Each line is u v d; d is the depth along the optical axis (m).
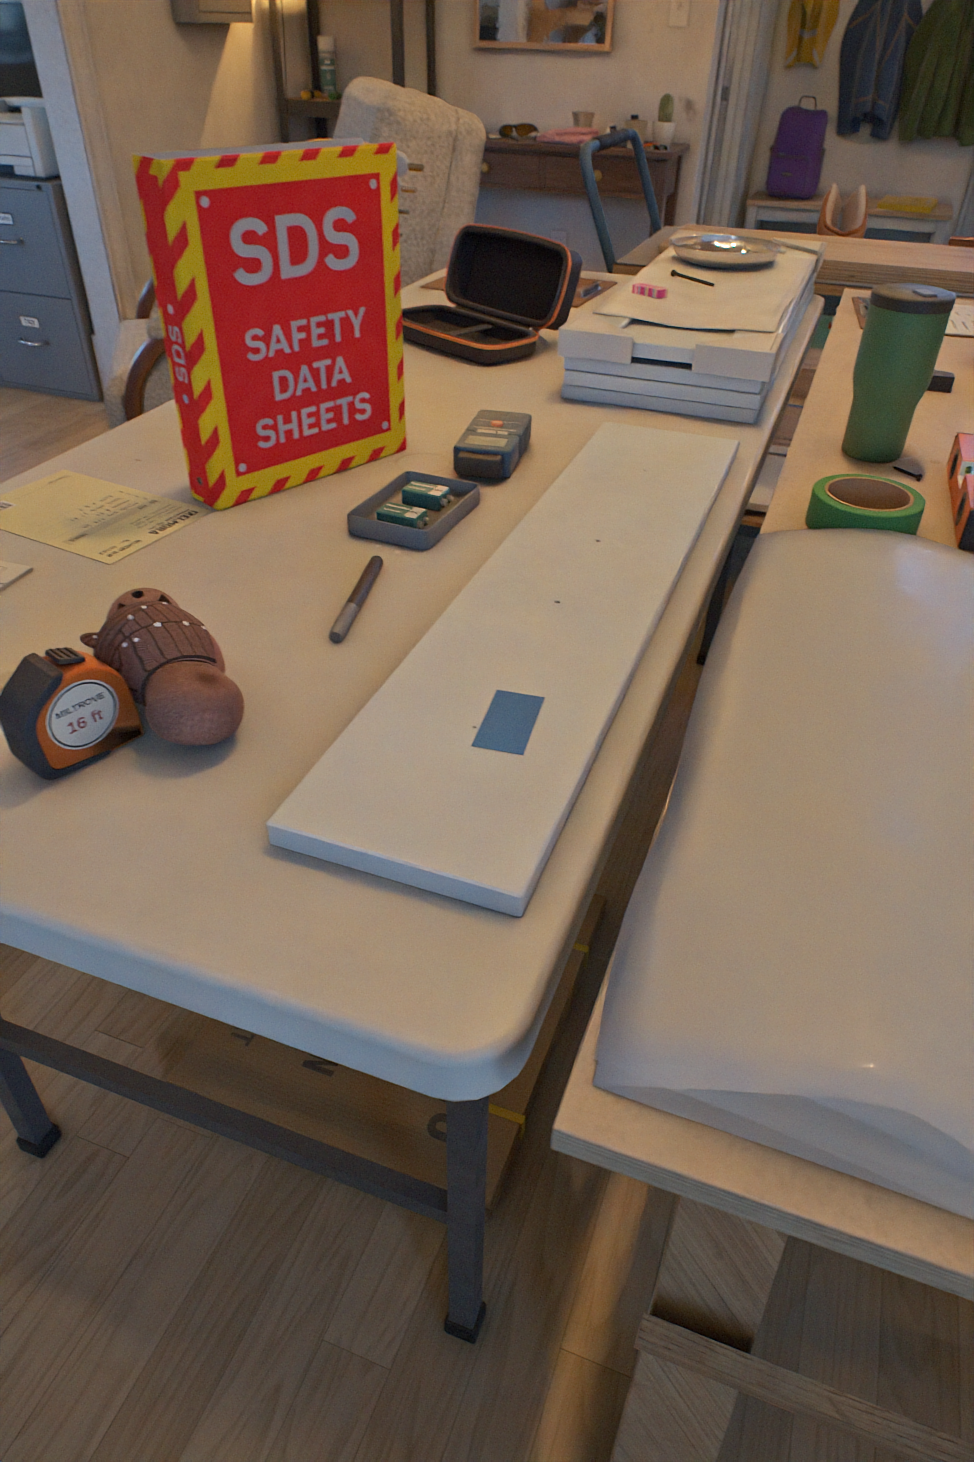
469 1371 1.029
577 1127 0.421
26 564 0.875
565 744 0.642
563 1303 1.086
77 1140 1.230
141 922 0.534
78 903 0.545
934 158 4.822
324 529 0.947
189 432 0.948
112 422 2.190
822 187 5.058
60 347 3.467
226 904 0.546
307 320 0.952
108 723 0.642
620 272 2.121
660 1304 0.831
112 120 3.106
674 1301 0.825
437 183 2.027
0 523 0.942
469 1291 0.984
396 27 3.526
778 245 1.607
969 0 4.350
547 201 3.997
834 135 4.914
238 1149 1.225
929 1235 0.386
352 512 0.933
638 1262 1.123
